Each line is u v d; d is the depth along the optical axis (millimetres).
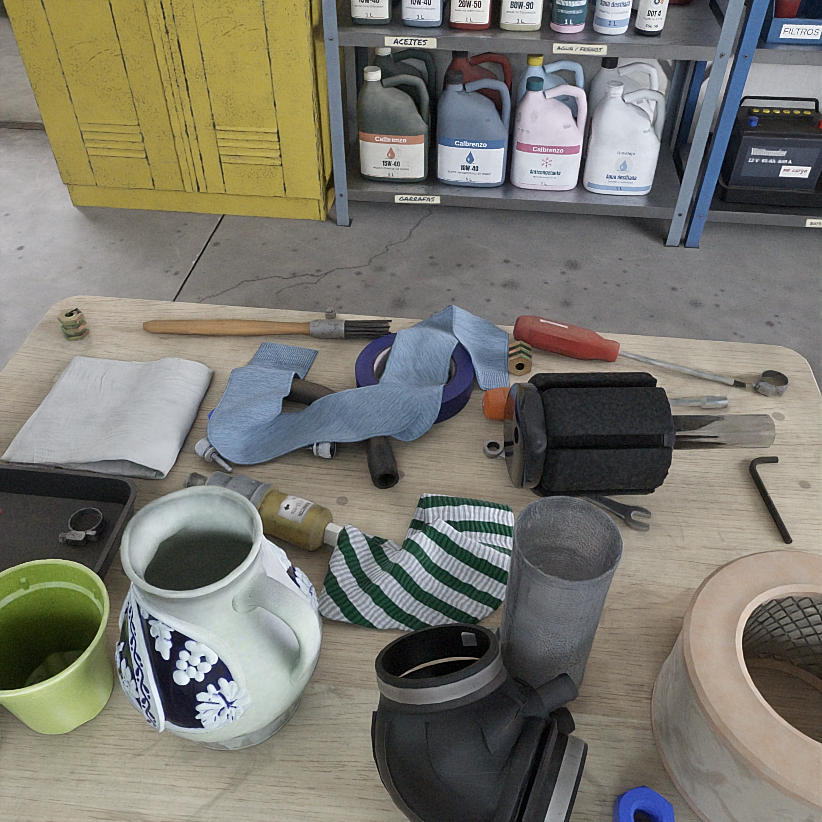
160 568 490
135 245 2263
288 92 2085
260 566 428
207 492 446
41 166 2626
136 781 487
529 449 590
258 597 413
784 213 2160
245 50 2023
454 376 730
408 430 693
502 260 2206
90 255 2223
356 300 2064
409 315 2016
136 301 860
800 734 412
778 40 1897
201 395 736
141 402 714
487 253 2232
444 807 411
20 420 722
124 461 675
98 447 673
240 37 2002
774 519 635
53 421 704
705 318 2007
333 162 2206
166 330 808
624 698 526
